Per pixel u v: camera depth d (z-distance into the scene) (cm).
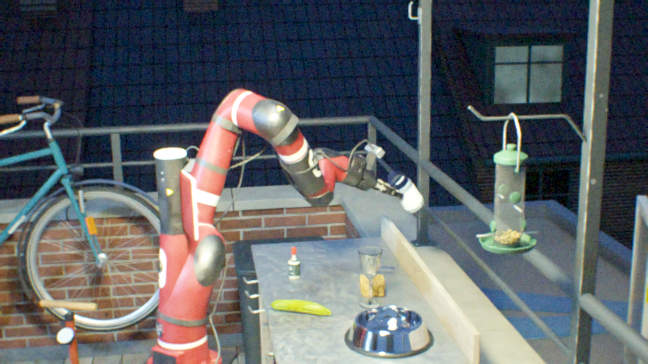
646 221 364.4
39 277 383.7
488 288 518.5
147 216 383.7
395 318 246.1
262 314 324.3
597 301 195.6
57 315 387.7
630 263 532.3
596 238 197.6
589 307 195.9
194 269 226.7
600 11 183.9
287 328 247.9
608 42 186.0
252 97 240.9
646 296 357.4
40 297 384.2
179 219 224.4
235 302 437.6
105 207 413.4
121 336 432.2
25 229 378.2
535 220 654.7
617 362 417.9
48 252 415.3
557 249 587.2
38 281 383.0
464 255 578.2
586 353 205.1
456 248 592.7
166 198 222.5
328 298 270.1
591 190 194.3
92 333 429.3
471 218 655.7
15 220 374.0
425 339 234.3
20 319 421.4
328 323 251.1
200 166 244.7
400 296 270.9
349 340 236.7
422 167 339.2
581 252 198.7
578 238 199.9
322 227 435.1
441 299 249.2
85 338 429.4
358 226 385.9
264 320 325.1
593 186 194.1
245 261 380.7
